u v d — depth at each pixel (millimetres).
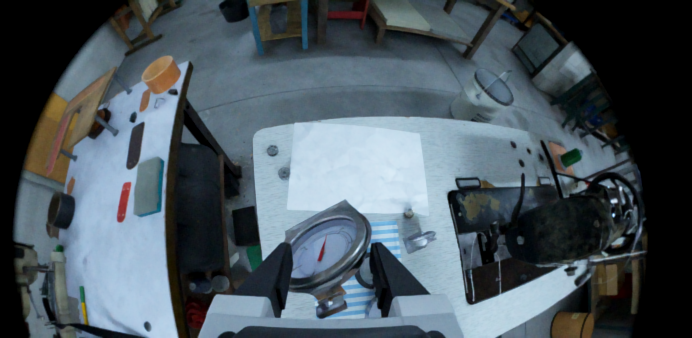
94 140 441
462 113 1280
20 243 151
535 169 512
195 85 1305
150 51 1363
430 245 455
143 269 411
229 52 1364
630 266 1068
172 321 403
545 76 1380
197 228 703
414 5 1318
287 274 105
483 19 1798
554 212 236
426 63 1454
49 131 637
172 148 464
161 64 440
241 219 1177
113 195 426
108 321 384
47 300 238
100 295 391
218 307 71
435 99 1394
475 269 451
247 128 1271
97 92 326
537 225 277
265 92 1315
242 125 1272
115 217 419
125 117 456
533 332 1216
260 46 1271
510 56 1663
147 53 1358
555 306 1255
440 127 497
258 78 1330
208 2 1516
